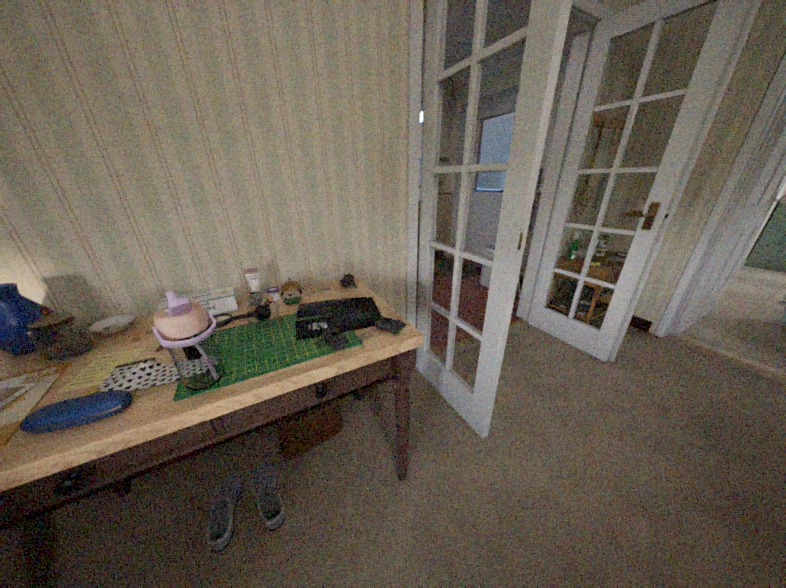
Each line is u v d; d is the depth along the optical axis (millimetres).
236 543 931
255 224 1029
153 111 794
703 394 1550
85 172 771
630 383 1637
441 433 1326
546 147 2603
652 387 1605
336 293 1109
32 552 912
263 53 866
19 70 660
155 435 532
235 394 591
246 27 826
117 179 807
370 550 910
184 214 914
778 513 1001
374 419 1406
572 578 843
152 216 876
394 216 1309
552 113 2492
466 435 1315
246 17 818
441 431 1336
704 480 1112
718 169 1694
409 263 1436
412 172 1255
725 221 1760
